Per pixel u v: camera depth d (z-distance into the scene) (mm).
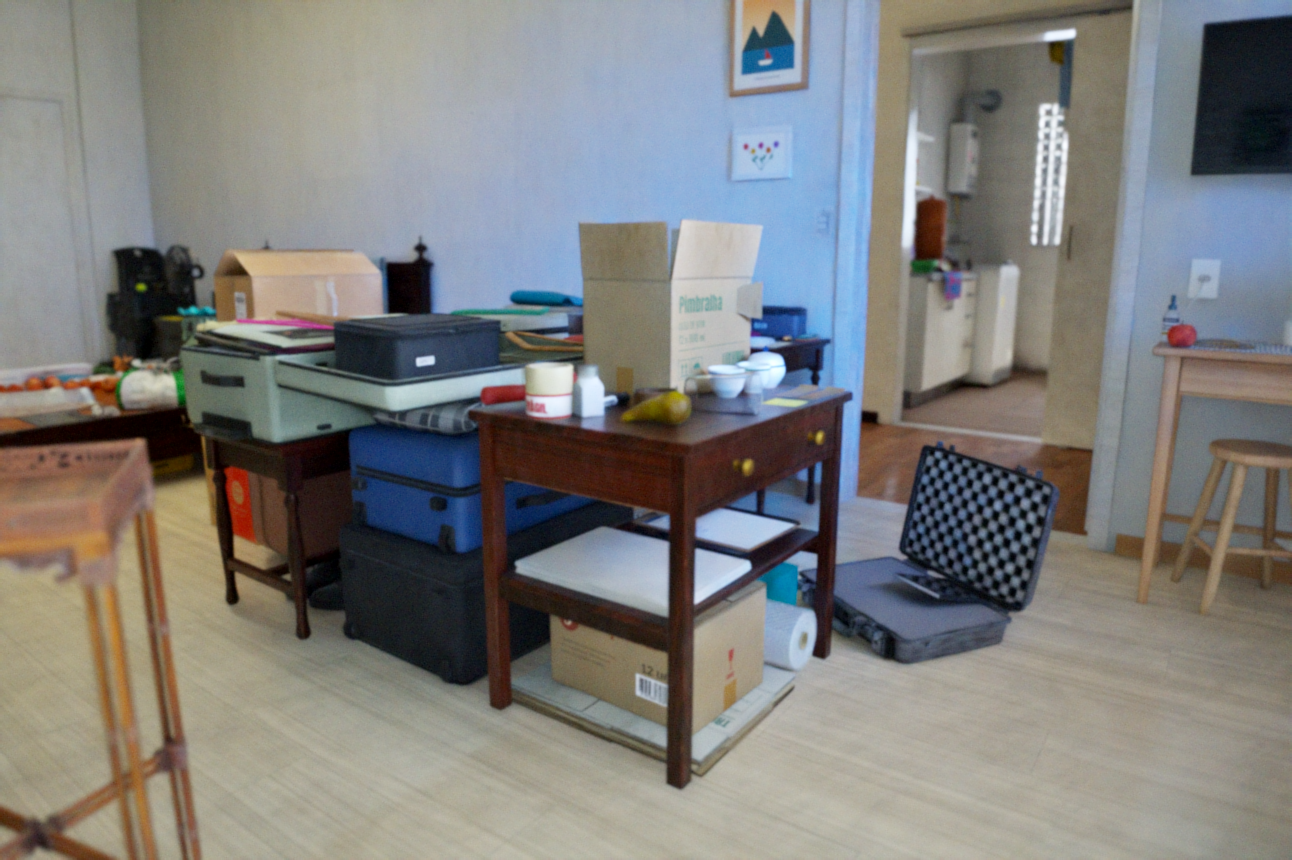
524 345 2295
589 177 3813
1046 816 1434
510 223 4146
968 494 2312
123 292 5983
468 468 1842
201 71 5653
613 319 1861
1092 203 4062
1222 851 1330
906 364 5411
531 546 2006
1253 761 1577
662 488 1444
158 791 1485
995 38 4245
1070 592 2427
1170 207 2512
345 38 4684
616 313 1853
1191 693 1841
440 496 1868
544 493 2032
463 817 1438
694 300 1829
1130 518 2714
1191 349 2151
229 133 5550
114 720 847
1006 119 7115
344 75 4737
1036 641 2113
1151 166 2524
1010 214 7222
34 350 5889
